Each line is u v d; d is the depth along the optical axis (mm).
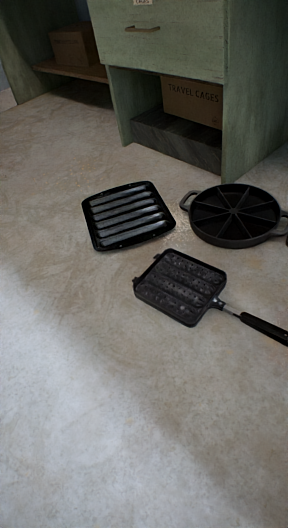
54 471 540
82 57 1522
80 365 672
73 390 638
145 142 1235
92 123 1485
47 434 586
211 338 669
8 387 661
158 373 636
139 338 694
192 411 577
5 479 539
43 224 1018
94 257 883
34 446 573
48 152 1353
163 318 719
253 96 852
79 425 590
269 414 552
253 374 605
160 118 1186
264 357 624
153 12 752
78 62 1567
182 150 1106
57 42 1569
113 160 1220
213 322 693
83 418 597
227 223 860
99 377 648
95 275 837
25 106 1821
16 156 1381
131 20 820
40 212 1065
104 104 1628
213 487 490
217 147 986
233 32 675
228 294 735
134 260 852
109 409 602
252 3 665
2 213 1097
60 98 1809
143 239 878
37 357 700
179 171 1102
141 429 569
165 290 741
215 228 879
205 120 1081
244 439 532
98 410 604
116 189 1059
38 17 1651
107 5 843
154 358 658
